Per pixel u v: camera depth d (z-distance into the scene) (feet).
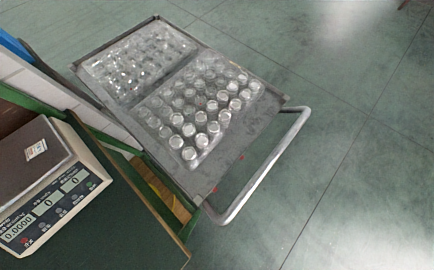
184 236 1.764
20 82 1.500
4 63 1.347
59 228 1.376
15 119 1.567
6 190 1.235
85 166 1.415
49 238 1.398
